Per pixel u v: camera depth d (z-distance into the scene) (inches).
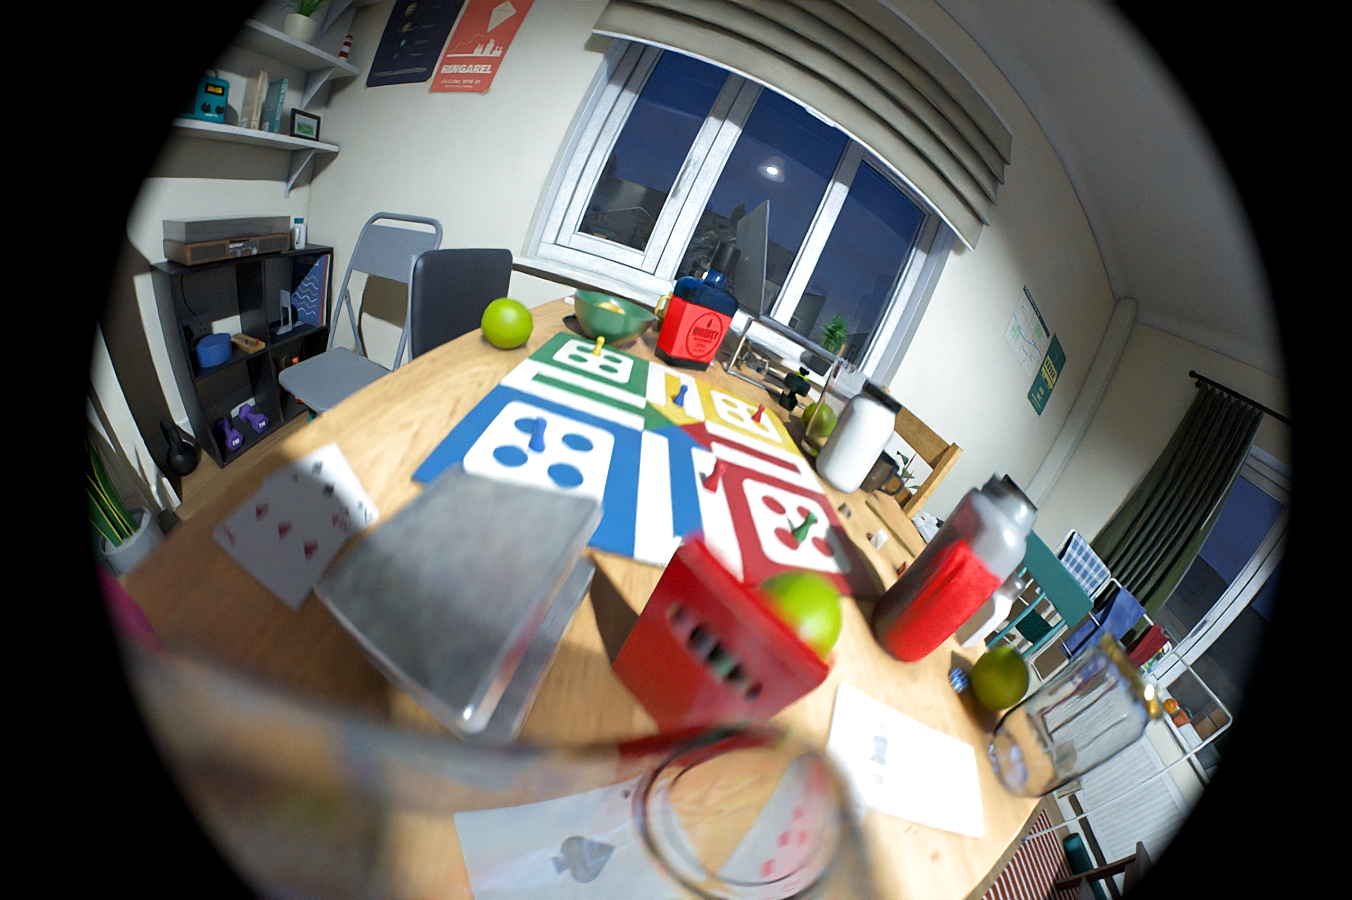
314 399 16.91
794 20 15.30
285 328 23.19
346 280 21.52
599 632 5.90
